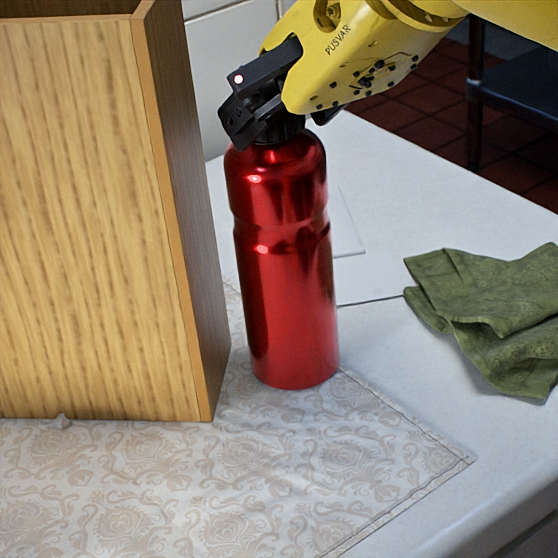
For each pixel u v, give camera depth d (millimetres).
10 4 700
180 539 706
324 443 769
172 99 672
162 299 729
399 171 1083
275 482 742
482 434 766
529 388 787
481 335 828
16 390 799
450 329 853
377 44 573
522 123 2942
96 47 619
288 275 747
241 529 709
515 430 766
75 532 719
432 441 762
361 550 688
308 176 708
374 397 805
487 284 885
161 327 744
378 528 702
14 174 680
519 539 767
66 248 711
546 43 462
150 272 716
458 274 913
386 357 844
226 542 701
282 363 797
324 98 617
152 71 625
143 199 680
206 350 774
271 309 767
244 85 598
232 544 699
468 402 794
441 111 3040
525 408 784
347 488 732
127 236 699
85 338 759
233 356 859
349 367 838
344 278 929
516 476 730
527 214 998
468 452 752
